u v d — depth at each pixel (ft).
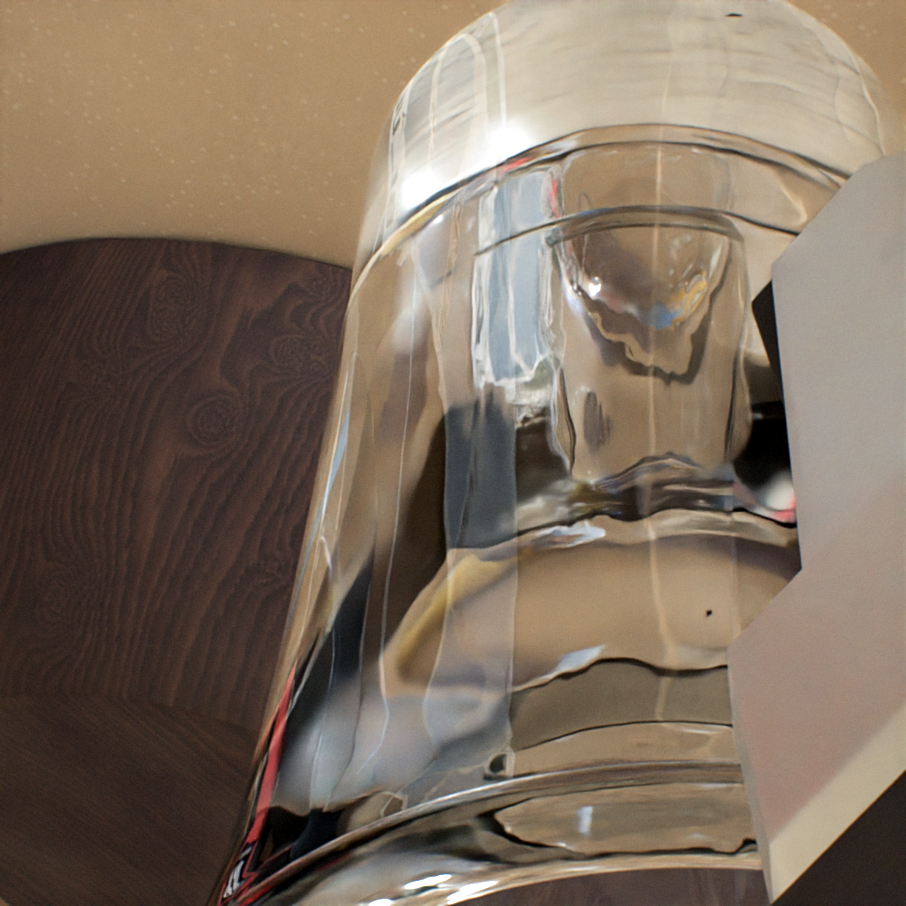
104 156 1.066
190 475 1.066
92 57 1.019
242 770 1.105
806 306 0.310
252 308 1.069
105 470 1.081
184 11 0.981
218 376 1.066
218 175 1.052
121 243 1.101
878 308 0.276
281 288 1.070
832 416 0.260
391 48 0.961
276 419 1.058
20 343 1.112
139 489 1.074
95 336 1.091
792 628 0.182
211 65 1.000
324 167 1.027
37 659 1.105
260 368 1.062
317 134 1.012
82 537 1.086
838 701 0.167
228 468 1.061
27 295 1.118
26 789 1.190
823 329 0.292
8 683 1.119
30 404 1.102
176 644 1.072
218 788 1.126
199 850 1.182
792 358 0.296
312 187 1.039
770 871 0.164
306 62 0.982
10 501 1.106
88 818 1.194
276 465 1.057
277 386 1.060
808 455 0.257
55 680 1.102
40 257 1.122
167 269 1.086
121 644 1.082
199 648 1.070
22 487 1.102
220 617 1.065
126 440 1.077
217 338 1.070
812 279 0.318
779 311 0.322
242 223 1.072
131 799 1.163
